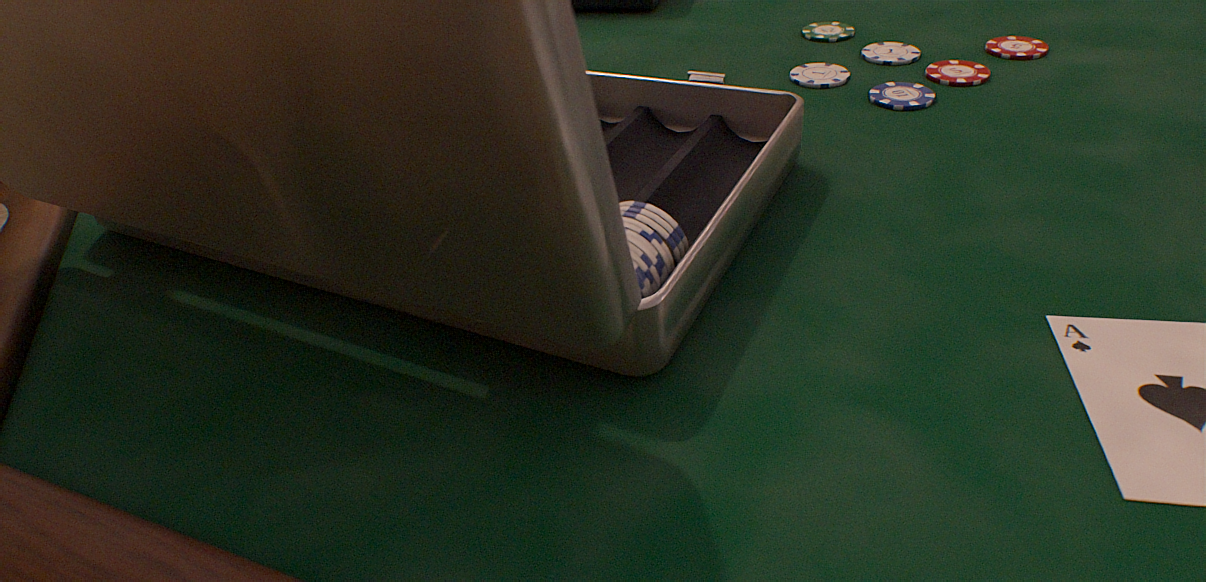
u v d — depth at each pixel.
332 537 0.239
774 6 0.650
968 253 0.336
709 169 0.393
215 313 0.344
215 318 0.341
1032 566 0.212
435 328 0.322
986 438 0.250
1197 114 0.426
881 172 0.401
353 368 0.305
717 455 0.254
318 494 0.254
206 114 0.232
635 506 0.240
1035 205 0.363
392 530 0.239
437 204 0.215
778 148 0.363
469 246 0.225
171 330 0.336
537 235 0.205
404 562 0.229
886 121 0.450
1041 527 0.222
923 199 0.376
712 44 0.584
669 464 0.252
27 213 0.418
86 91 0.255
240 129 0.230
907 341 0.292
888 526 0.226
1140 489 0.229
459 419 0.277
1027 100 0.458
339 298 0.346
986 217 0.358
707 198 0.374
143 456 0.274
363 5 0.167
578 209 0.195
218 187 0.267
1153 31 0.534
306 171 0.232
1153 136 0.409
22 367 0.323
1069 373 0.271
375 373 0.301
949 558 0.216
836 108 0.471
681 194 0.371
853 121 0.454
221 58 0.206
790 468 0.247
